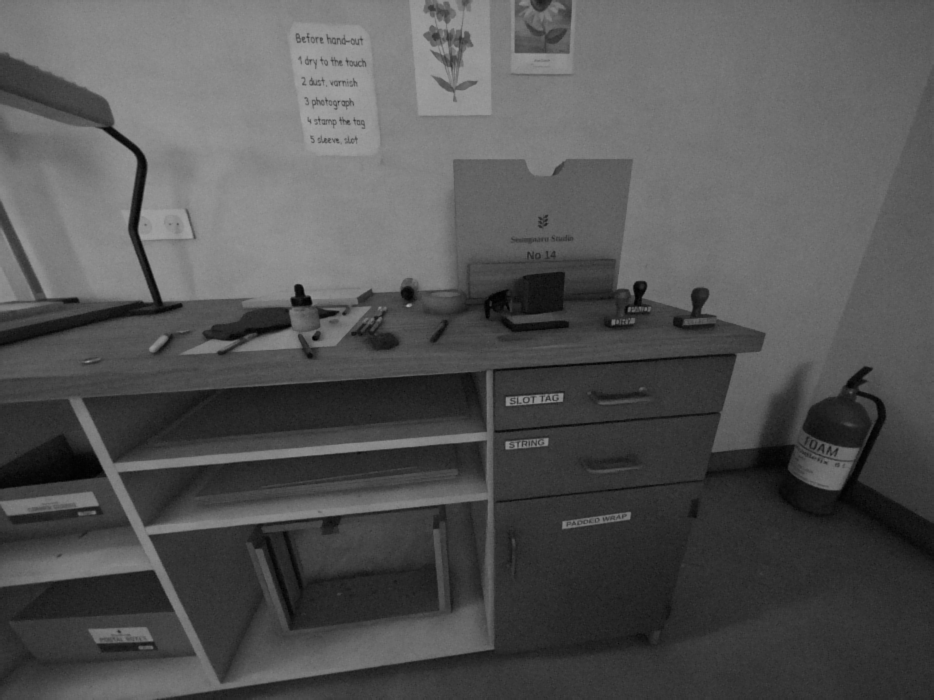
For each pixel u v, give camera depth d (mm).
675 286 1187
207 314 801
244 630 835
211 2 802
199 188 928
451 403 682
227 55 838
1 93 495
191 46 825
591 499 649
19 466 733
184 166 907
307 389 765
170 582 628
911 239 1103
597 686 796
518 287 829
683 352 535
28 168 871
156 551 601
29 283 865
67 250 943
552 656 856
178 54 827
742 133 1038
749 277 1208
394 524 1147
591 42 914
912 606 945
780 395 1410
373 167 958
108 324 725
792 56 980
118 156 883
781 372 1369
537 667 834
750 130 1037
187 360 484
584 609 763
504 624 750
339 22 841
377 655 786
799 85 1009
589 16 894
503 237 807
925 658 830
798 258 1204
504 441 579
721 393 597
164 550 618
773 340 1312
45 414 870
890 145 1102
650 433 610
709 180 1075
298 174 943
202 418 650
